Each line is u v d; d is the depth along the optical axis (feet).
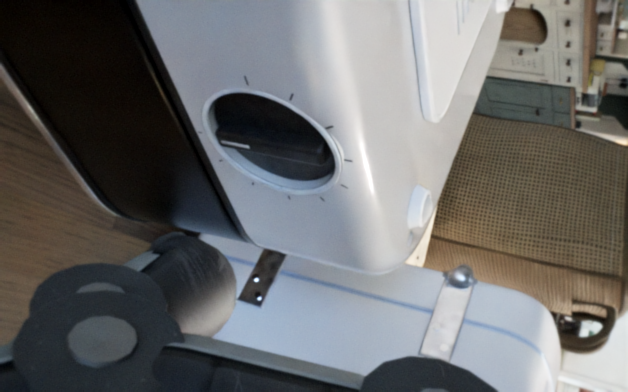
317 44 0.741
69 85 0.973
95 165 1.134
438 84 1.090
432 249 3.084
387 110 0.936
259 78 0.803
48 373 0.207
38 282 1.390
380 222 1.008
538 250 2.776
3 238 1.289
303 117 0.851
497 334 1.466
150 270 0.371
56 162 1.374
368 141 0.891
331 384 0.227
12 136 1.264
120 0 0.804
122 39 0.852
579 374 33.040
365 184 0.929
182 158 1.016
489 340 1.461
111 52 0.880
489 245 2.864
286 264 1.678
